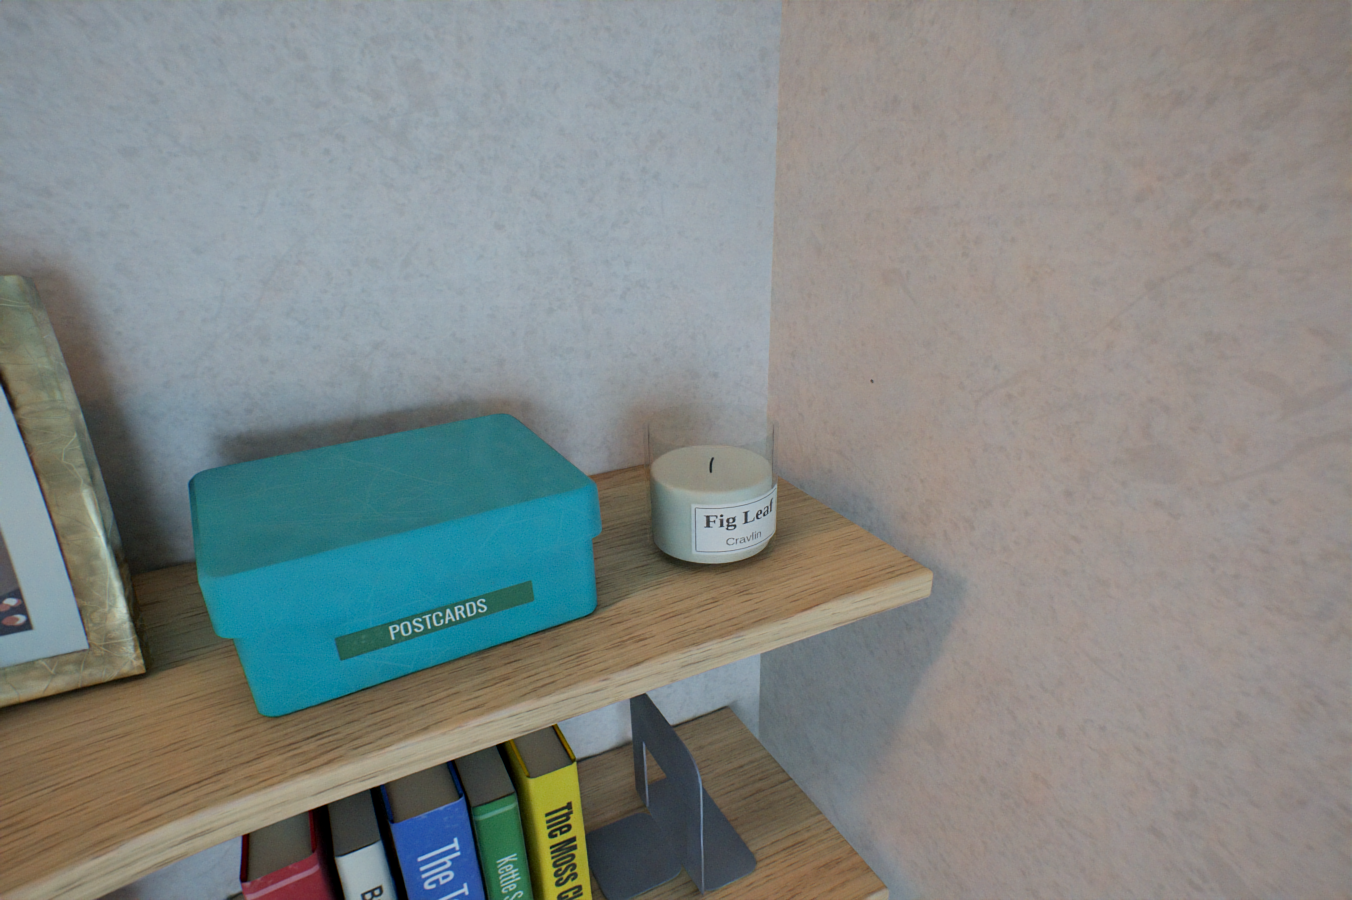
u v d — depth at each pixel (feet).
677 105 1.641
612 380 1.832
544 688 1.198
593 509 1.261
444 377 1.653
